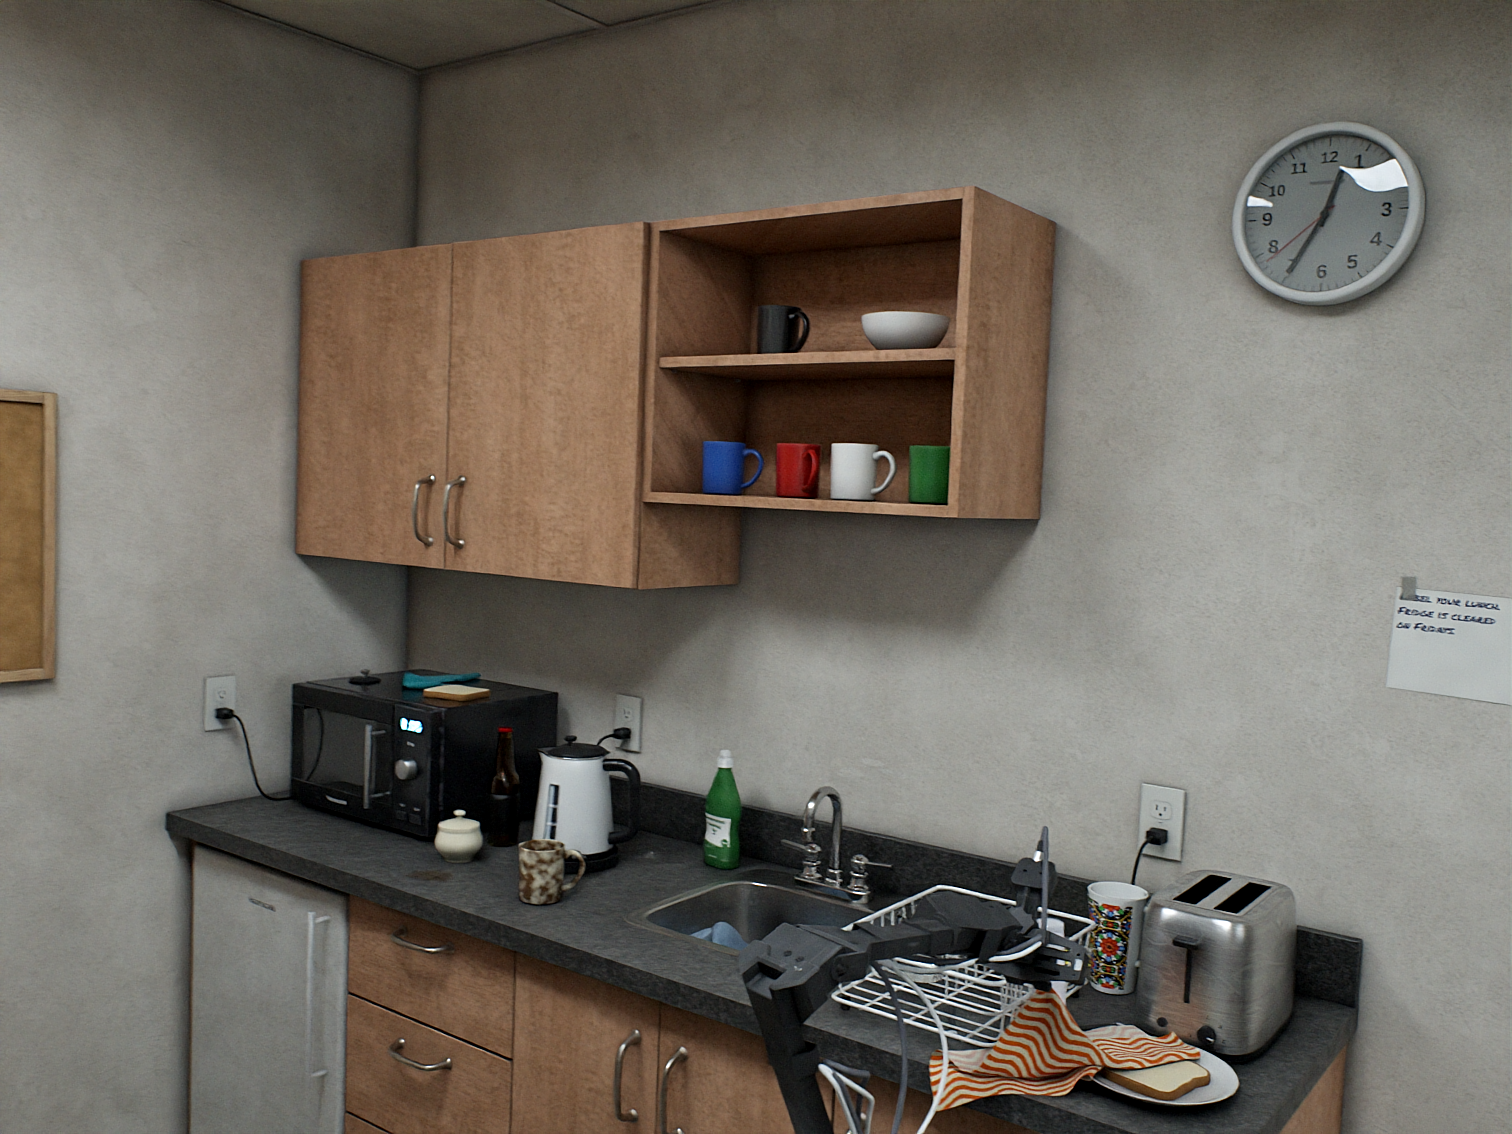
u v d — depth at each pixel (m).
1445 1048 1.906
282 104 2.887
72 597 2.595
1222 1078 1.669
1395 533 1.927
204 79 2.739
